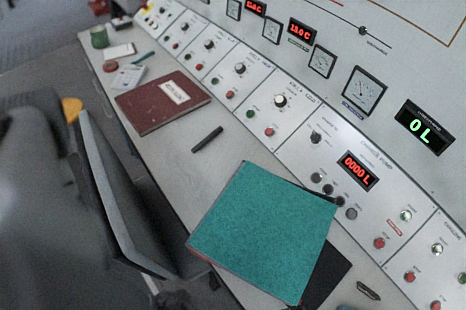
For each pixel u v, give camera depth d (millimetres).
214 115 791
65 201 105
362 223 568
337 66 588
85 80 2027
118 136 1663
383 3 412
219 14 877
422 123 454
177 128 743
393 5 397
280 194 626
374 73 511
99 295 77
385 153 584
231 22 845
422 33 378
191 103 785
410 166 530
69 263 84
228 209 588
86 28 2696
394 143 545
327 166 639
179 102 783
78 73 2089
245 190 624
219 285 1112
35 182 100
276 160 703
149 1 1192
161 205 897
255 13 716
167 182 628
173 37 1016
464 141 392
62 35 2581
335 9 510
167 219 863
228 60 857
